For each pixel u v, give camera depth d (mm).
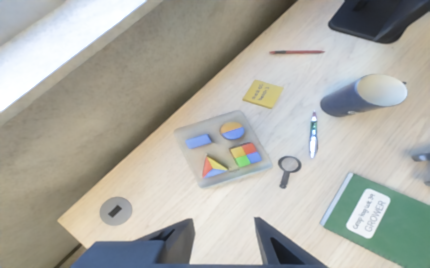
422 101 324
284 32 396
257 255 277
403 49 358
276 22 406
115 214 311
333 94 298
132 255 52
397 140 308
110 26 156
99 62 194
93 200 324
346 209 274
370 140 312
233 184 311
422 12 194
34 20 165
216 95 365
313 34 388
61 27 161
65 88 187
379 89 273
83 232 310
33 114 182
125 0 164
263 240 75
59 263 866
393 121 318
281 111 343
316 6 410
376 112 326
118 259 51
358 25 371
